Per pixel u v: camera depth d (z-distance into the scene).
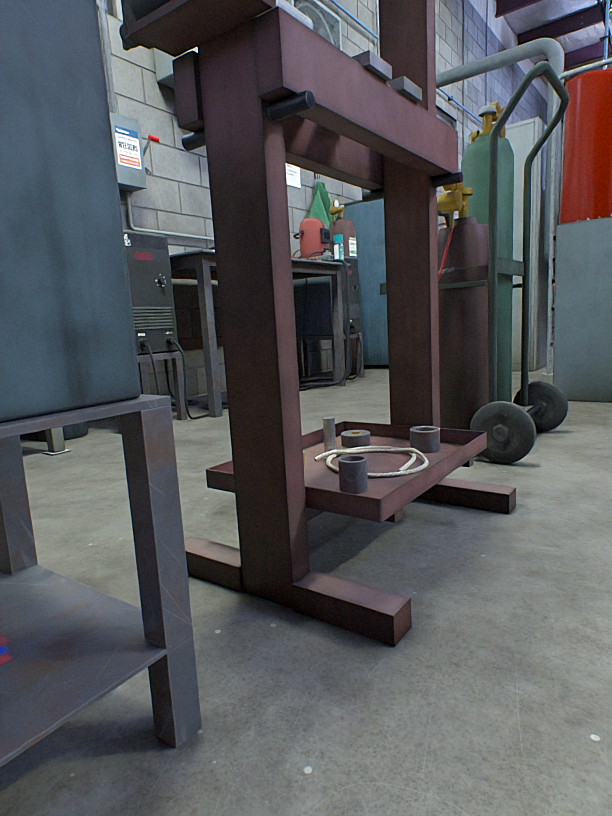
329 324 3.950
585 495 1.357
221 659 0.775
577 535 1.125
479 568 1.004
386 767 0.576
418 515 1.283
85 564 1.119
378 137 0.957
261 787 0.561
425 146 1.105
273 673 0.738
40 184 0.473
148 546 0.585
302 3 4.417
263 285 0.819
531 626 0.814
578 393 2.677
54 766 0.605
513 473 1.569
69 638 0.631
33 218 0.470
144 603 0.609
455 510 1.302
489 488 1.299
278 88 0.734
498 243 1.853
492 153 1.583
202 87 0.825
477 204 1.850
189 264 2.739
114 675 0.558
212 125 0.826
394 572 1.006
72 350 0.505
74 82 0.494
